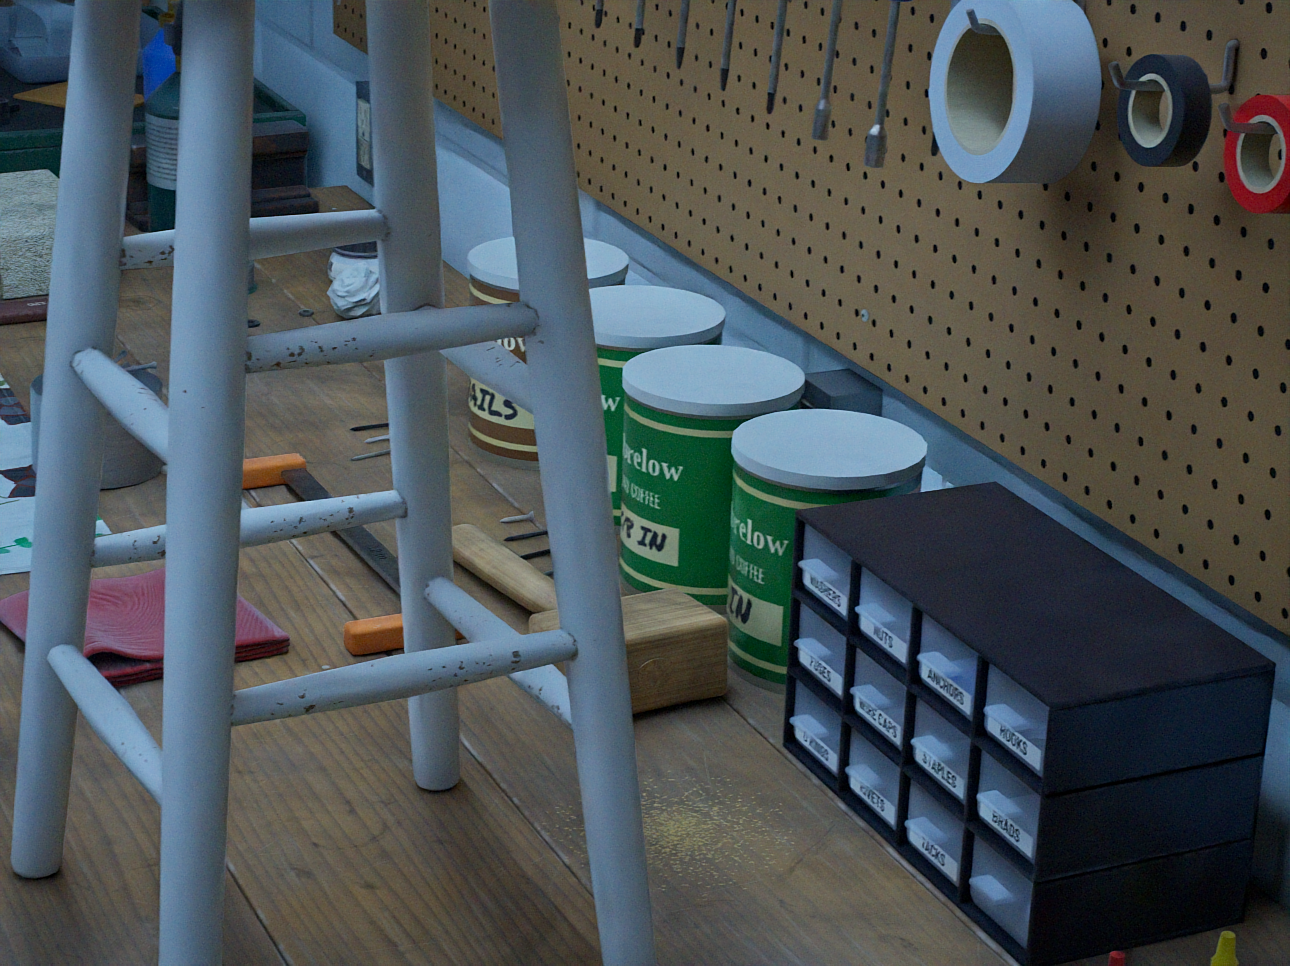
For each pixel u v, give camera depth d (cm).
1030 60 159.4
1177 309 160.7
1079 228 169.1
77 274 143.6
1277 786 161.1
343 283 257.5
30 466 220.4
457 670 139.5
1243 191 144.4
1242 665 152.1
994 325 179.7
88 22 138.7
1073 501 177.5
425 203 151.7
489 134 264.8
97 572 201.1
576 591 141.6
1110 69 149.5
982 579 162.4
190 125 126.0
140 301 262.6
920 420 194.5
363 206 296.6
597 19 219.4
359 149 287.4
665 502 195.1
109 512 212.1
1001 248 177.7
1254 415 155.1
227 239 127.2
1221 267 156.2
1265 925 158.3
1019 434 178.5
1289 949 155.8
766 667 185.1
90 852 162.1
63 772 156.5
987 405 181.8
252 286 266.7
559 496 140.0
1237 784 154.4
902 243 189.5
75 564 150.8
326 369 245.5
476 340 135.7
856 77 192.6
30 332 252.8
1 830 164.3
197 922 135.3
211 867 135.0
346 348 132.1
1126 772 150.6
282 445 227.1
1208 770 153.1
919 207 186.8
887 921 157.4
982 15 163.9
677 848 164.6
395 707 181.6
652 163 226.0
